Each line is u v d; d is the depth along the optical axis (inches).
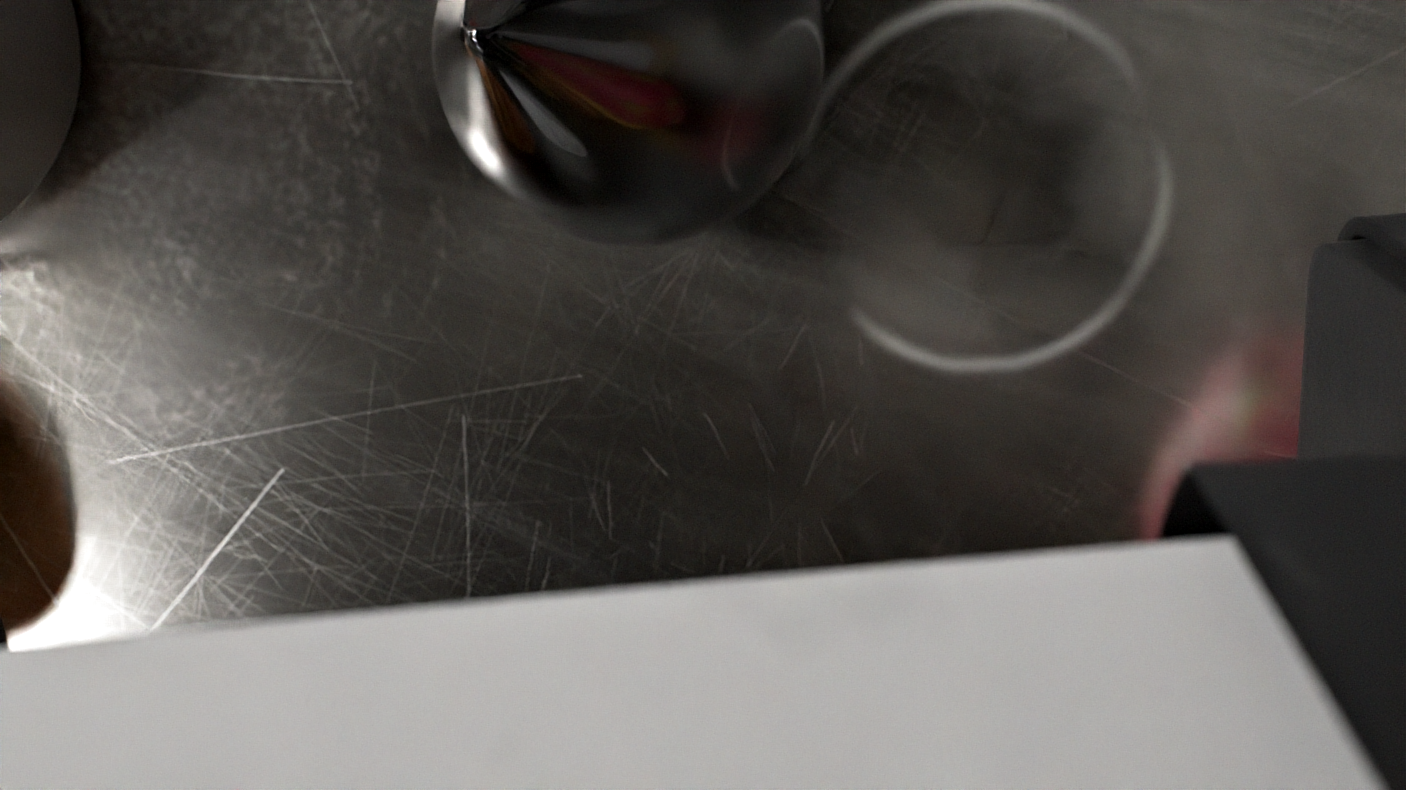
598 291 12.91
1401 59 11.65
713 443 12.94
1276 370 12.12
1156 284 12.17
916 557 12.80
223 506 13.74
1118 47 11.96
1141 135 12.03
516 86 8.16
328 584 13.69
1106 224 12.17
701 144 9.33
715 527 13.04
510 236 12.96
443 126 12.91
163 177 13.38
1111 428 12.39
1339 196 11.86
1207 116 11.93
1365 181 11.82
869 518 12.82
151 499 13.84
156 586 13.96
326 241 13.22
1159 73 11.94
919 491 12.72
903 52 12.23
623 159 8.95
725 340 12.79
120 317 13.63
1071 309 12.31
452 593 13.51
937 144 12.29
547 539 13.30
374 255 13.17
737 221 12.63
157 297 13.55
